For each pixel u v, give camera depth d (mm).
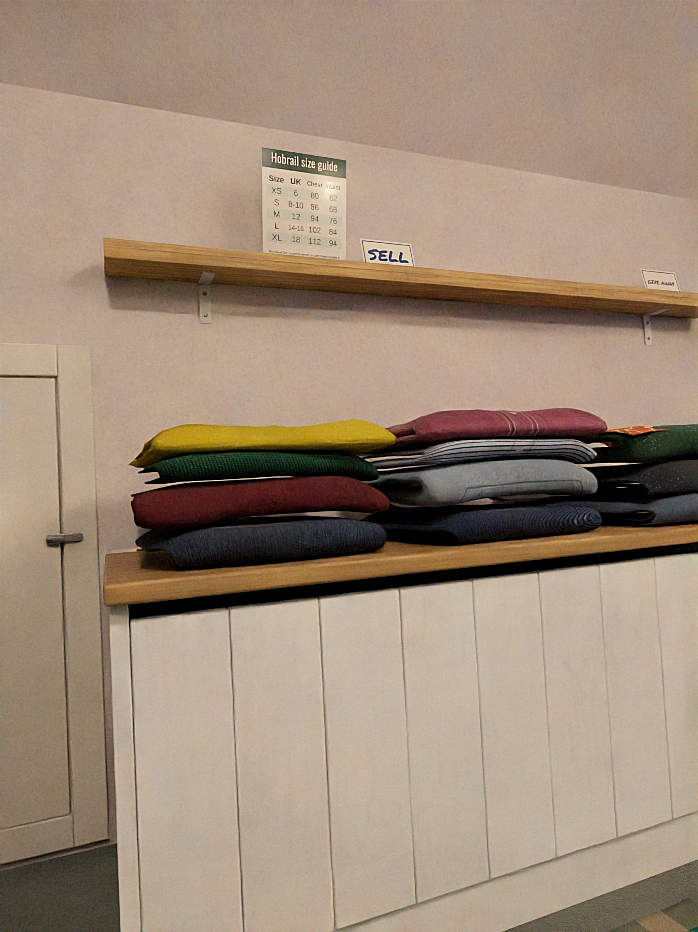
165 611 977
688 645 853
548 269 1336
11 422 935
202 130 1077
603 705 794
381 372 1178
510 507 830
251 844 624
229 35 1011
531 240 1324
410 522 823
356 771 668
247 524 721
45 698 932
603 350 1380
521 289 1203
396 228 1206
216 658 621
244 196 1098
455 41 1116
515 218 1311
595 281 1382
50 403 956
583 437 856
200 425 679
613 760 796
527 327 1308
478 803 721
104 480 990
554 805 759
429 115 1190
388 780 681
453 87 1168
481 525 749
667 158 1409
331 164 1065
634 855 812
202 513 640
